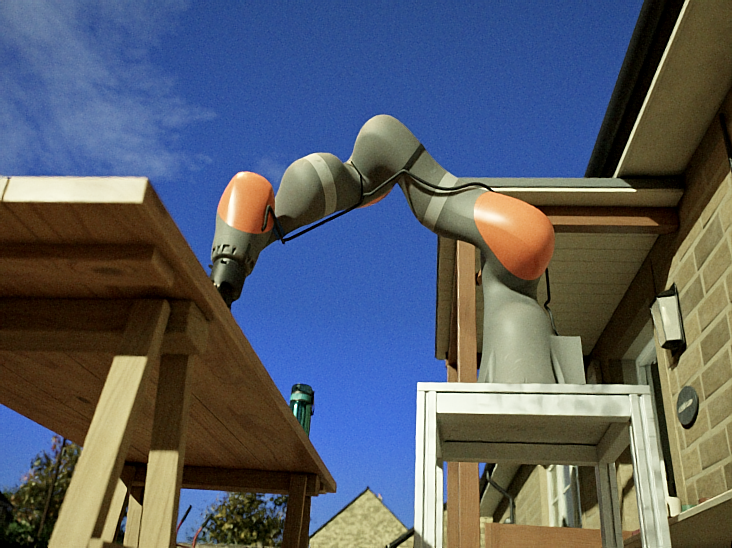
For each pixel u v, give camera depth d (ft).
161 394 2.804
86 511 2.104
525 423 4.372
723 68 8.760
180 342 2.685
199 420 4.338
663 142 10.117
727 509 5.265
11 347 2.871
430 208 4.851
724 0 7.847
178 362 2.833
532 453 4.752
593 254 12.533
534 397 3.803
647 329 13.631
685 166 10.585
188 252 2.458
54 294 2.720
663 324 10.784
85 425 4.661
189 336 2.638
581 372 4.278
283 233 4.759
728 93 9.155
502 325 4.426
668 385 11.263
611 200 10.973
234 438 4.713
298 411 5.672
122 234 2.248
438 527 4.624
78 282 2.462
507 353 4.285
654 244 12.143
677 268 10.986
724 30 8.225
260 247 4.342
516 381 4.118
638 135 10.015
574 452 4.711
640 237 11.907
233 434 4.640
